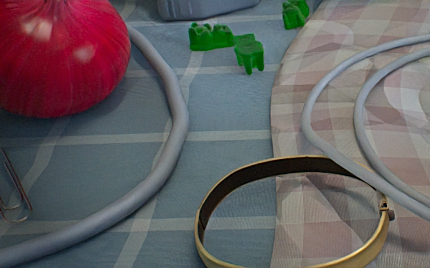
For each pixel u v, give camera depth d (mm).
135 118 297
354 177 244
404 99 289
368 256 210
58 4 278
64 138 289
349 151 263
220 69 325
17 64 269
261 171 250
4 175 271
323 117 282
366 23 349
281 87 305
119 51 296
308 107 282
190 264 225
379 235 212
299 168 250
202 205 234
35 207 254
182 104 291
